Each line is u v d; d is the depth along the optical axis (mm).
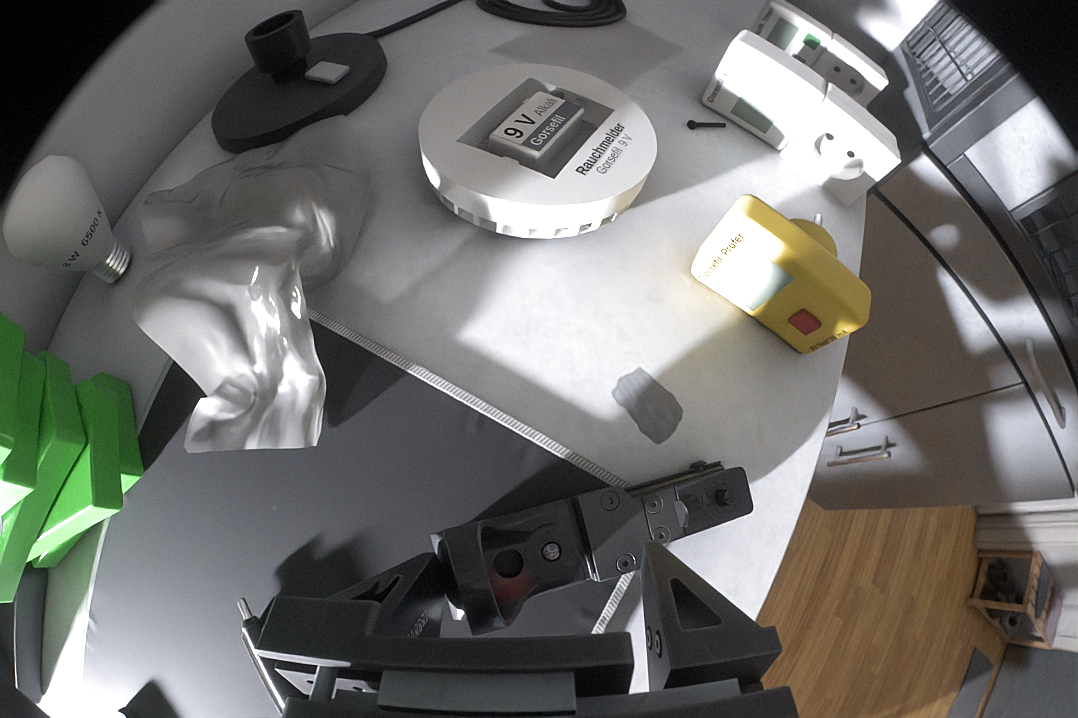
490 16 197
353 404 161
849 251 210
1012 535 1043
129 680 129
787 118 181
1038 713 855
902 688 1144
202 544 145
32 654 104
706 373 185
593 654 77
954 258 257
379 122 177
